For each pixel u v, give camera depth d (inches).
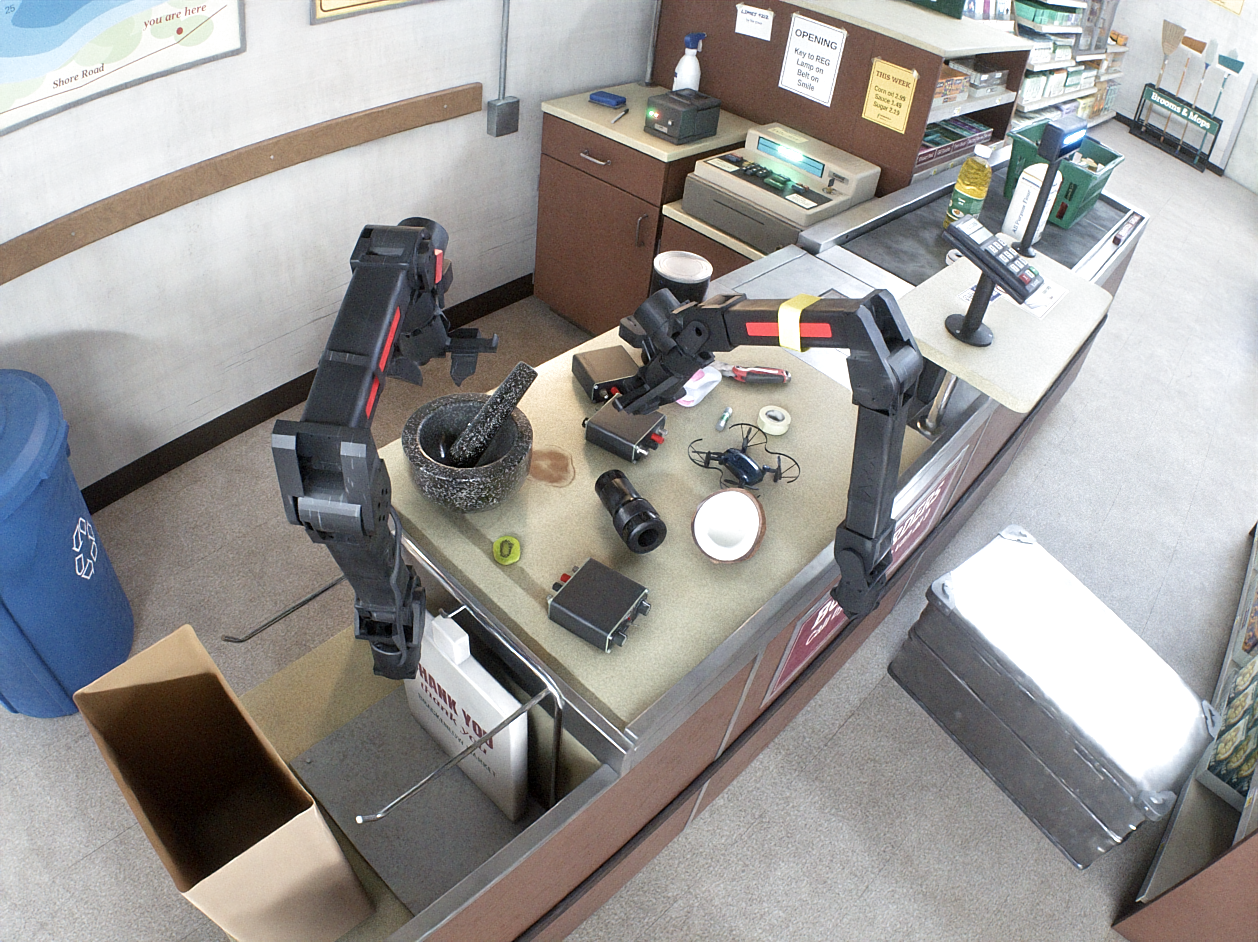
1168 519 104.89
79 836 57.71
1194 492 110.40
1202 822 62.76
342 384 26.33
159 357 82.72
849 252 76.03
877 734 76.67
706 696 41.46
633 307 105.84
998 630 70.01
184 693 38.35
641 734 36.74
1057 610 72.32
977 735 73.61
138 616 76.15
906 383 35.54
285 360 97.70
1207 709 64.16
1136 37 269.14
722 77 101.96
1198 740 61.66
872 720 77.83
